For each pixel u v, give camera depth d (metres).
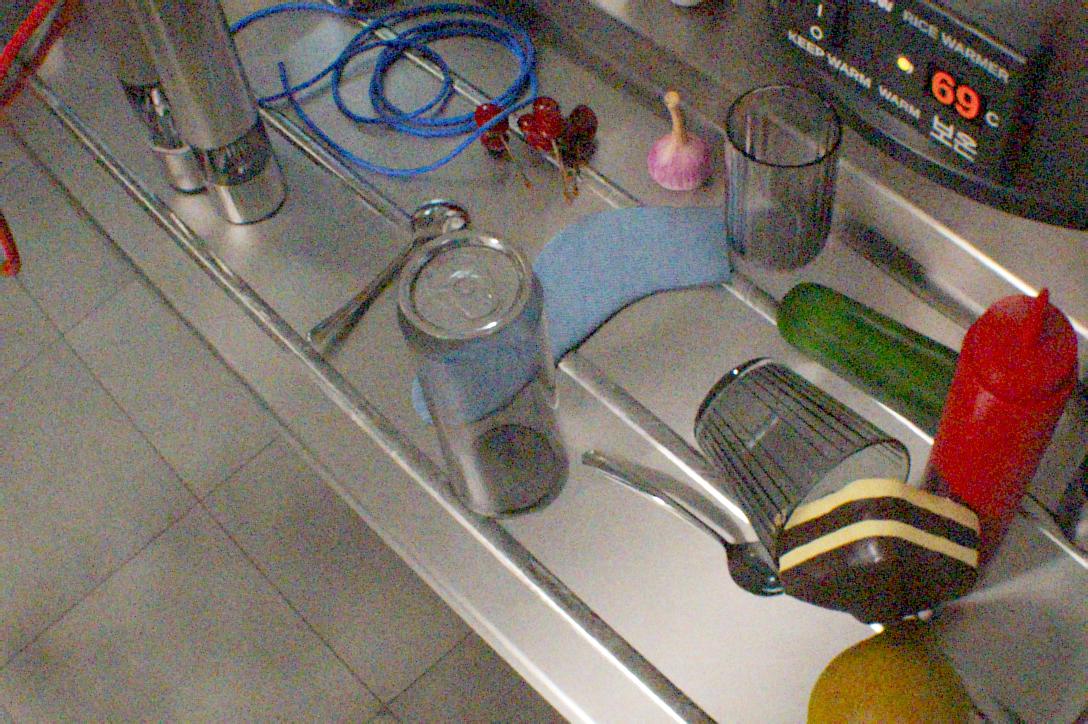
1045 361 0.504
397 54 0.900
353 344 0.763
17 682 1.563
